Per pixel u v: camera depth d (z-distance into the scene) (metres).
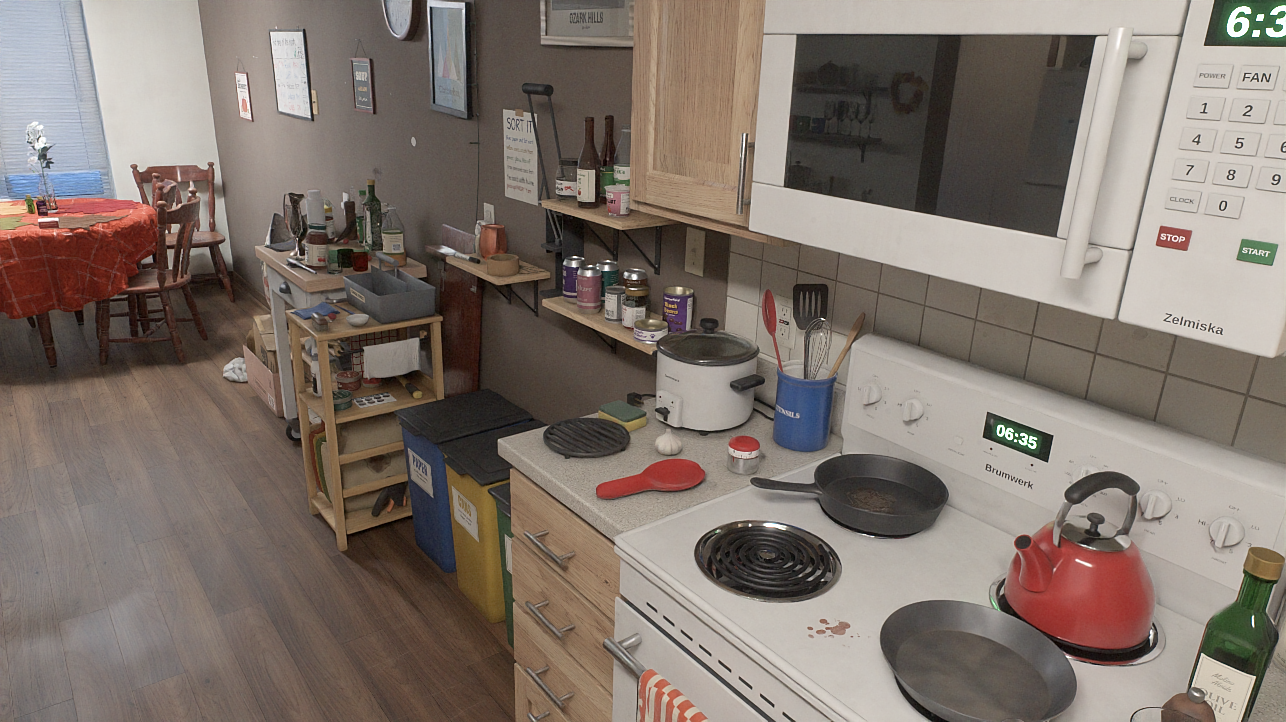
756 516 1.510
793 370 1.817
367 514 3.091
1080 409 1.370
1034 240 1.030
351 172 3.966
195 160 5.932
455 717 2.267
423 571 2.895
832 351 1.839
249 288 5.946
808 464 1.705
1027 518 1.454
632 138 1.730
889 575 1.349
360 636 2.565
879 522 1.430
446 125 3.102
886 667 1.143
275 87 4.616
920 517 1.428
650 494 1.570
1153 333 1.317
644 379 2.410
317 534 3.091
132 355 4.771
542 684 1.755
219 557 2.932
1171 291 0.920
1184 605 1.281
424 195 3.366
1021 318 1.483
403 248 3.276
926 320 1.637
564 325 2.702
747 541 1.421
